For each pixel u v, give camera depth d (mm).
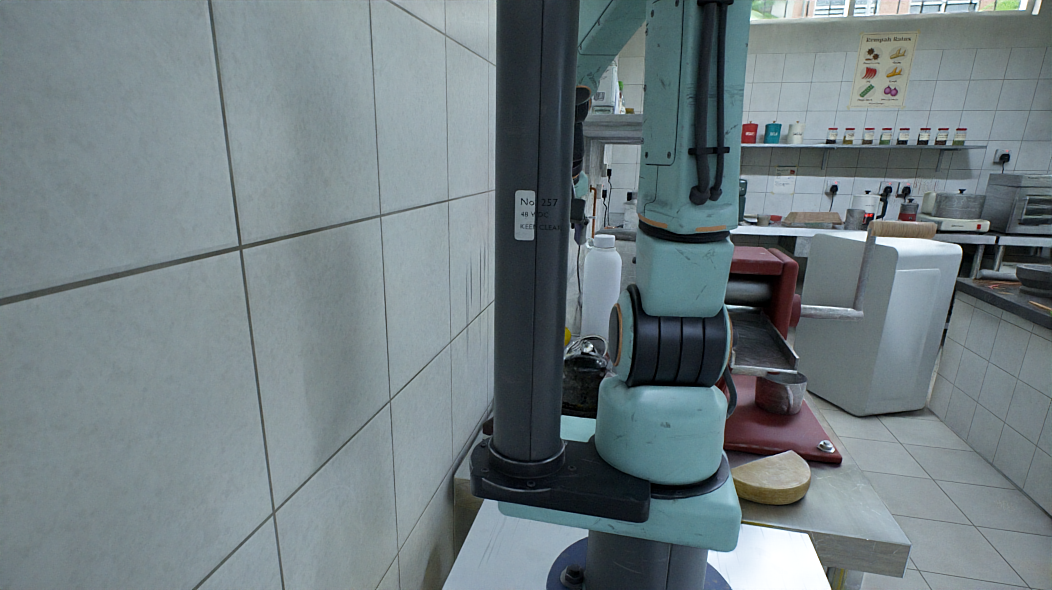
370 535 571
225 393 347
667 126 347
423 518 726
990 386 2401
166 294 297
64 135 238
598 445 436
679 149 339
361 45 476
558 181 351
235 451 360
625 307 398
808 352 3026
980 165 3892
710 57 318
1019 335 2248
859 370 2709
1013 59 3688
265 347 382
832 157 4090
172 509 313
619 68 4258
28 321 230
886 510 741
